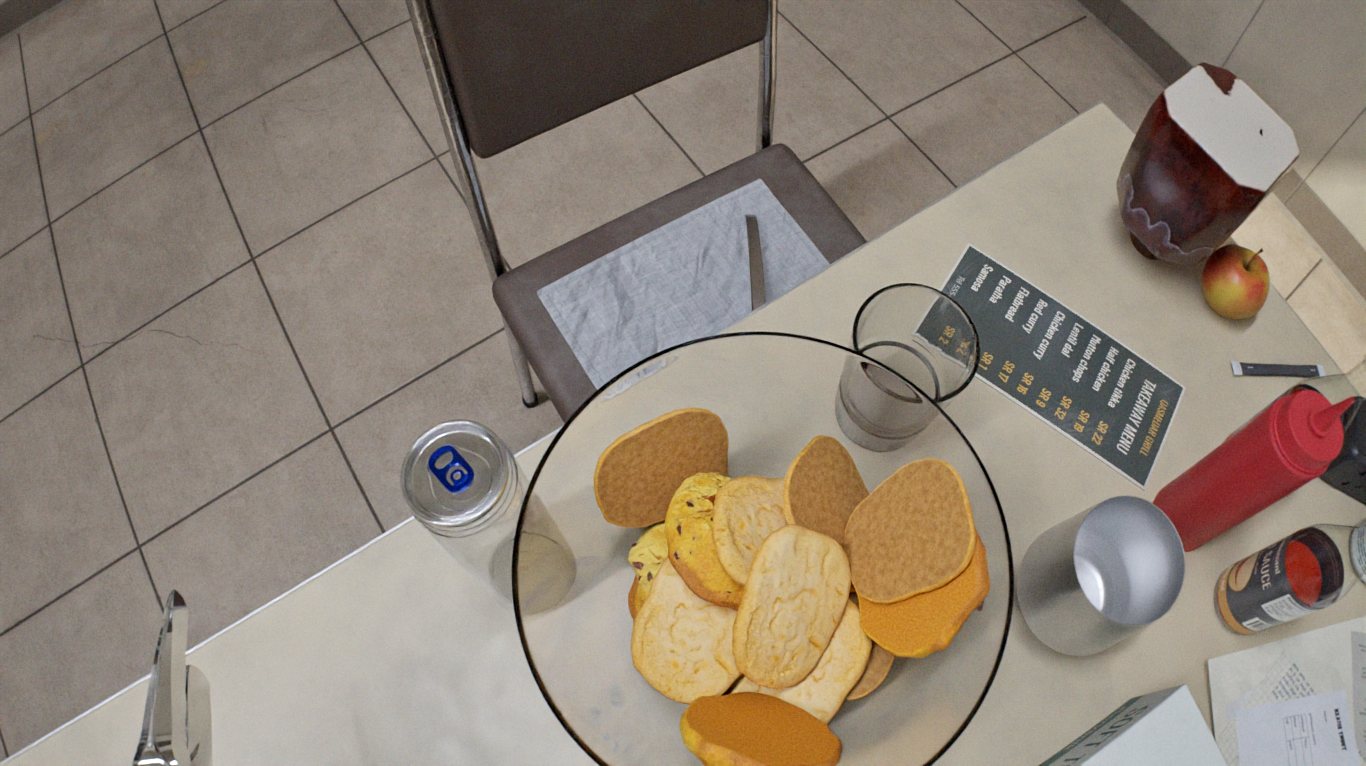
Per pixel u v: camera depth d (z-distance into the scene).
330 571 0.547
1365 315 1.520
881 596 0.446
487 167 1.629
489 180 1.615
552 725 0.508
